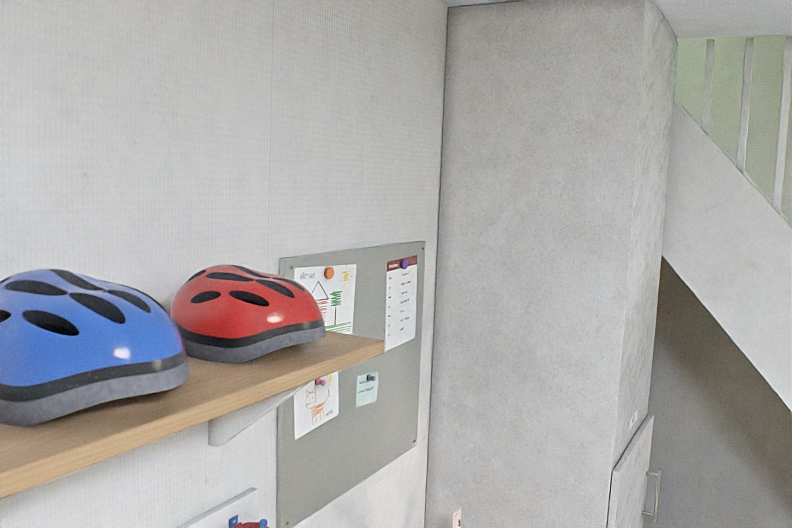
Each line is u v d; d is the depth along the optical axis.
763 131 2.717
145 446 1.014
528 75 1.656
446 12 1.746
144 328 0.682
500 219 1.722
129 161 0.945
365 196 1.489
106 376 0.650
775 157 2.703
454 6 1.743
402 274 1.637
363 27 1.422
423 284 1.739
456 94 1.754
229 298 0.910
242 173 1.147
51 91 0.832
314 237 1.341
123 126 0.931
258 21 1.145
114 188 0.928
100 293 0.697
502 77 1.689
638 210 1.622
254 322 0.900
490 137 1.718
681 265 2.031
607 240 1.595
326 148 1.349
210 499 1.147
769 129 2.705
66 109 0.853
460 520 1.728
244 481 1.221
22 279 0.709
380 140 1.522
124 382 0.656
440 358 1.838
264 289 0.921
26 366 0.641
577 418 1.664
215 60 1.069
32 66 0.807
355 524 1.578
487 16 1.695
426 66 1.678
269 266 1.230
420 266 1.716
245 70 1.130
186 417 0.715
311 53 1.279
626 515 1.786
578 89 1.599
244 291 0.916
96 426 0.655
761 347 1.939
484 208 1.741
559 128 1.629
